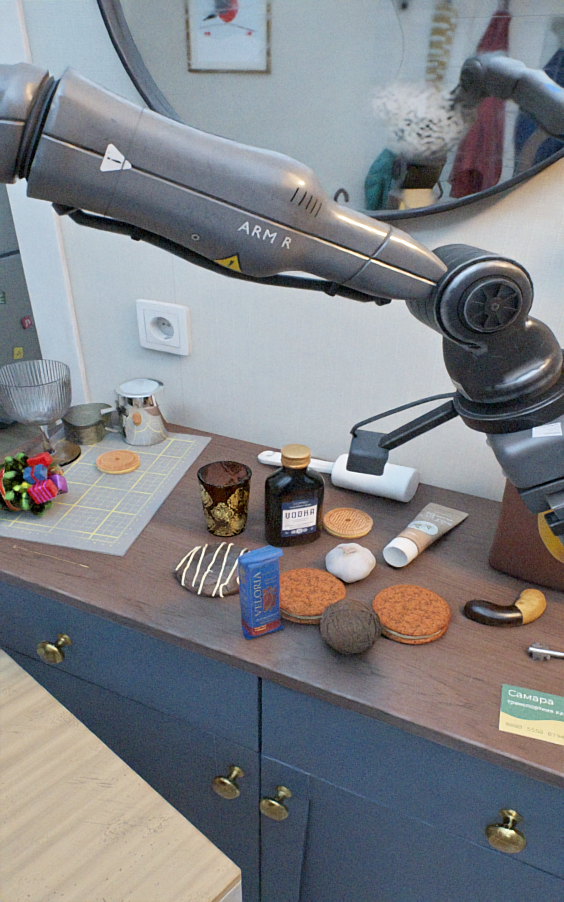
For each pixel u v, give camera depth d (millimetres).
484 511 862
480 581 745
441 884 746
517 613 681
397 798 675
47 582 733
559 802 572
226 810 857
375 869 792
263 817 823
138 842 477
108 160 265
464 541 807
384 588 732
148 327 987
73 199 275
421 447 911
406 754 628
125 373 1070
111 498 870
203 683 712
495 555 750
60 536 799
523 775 573
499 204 707
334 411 939
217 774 813
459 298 318
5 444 2569
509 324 329
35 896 445
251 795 805
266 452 959
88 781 517
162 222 284
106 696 825
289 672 629
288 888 908
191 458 961
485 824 635
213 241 289
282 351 922
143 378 988
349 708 614
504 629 682
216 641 662
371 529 825
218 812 889
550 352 347
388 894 812
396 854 752
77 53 812
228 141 280
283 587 703
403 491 841
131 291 975
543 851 620
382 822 712
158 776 907
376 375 880
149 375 1050
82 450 976
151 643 712
